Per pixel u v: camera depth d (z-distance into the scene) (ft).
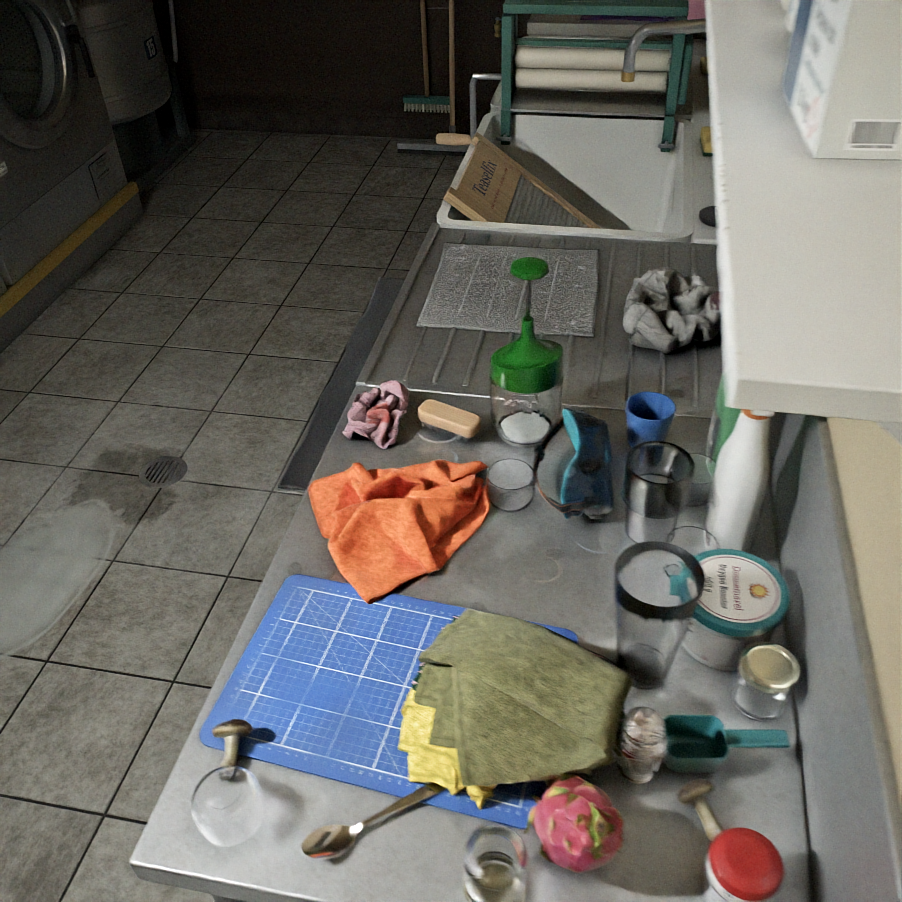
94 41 11.973
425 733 2.832
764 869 2.396
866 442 2.643
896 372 1.310
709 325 4.550
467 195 6.134
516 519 3.731
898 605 2.220
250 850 2.690
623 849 2.654
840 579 2.622
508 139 7.308
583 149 7.397
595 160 7.434
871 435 2.601
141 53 12.563
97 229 11.660
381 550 3.572
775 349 1.366
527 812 2.739
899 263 1.554
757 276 1.536
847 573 2.593
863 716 2.276
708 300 4.657
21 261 10.368
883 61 1.761
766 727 2.948
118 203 12.056
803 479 3.246
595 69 7.045
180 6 14.000
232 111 14.967
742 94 2.221
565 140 7.381
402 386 4.249
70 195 11.140
